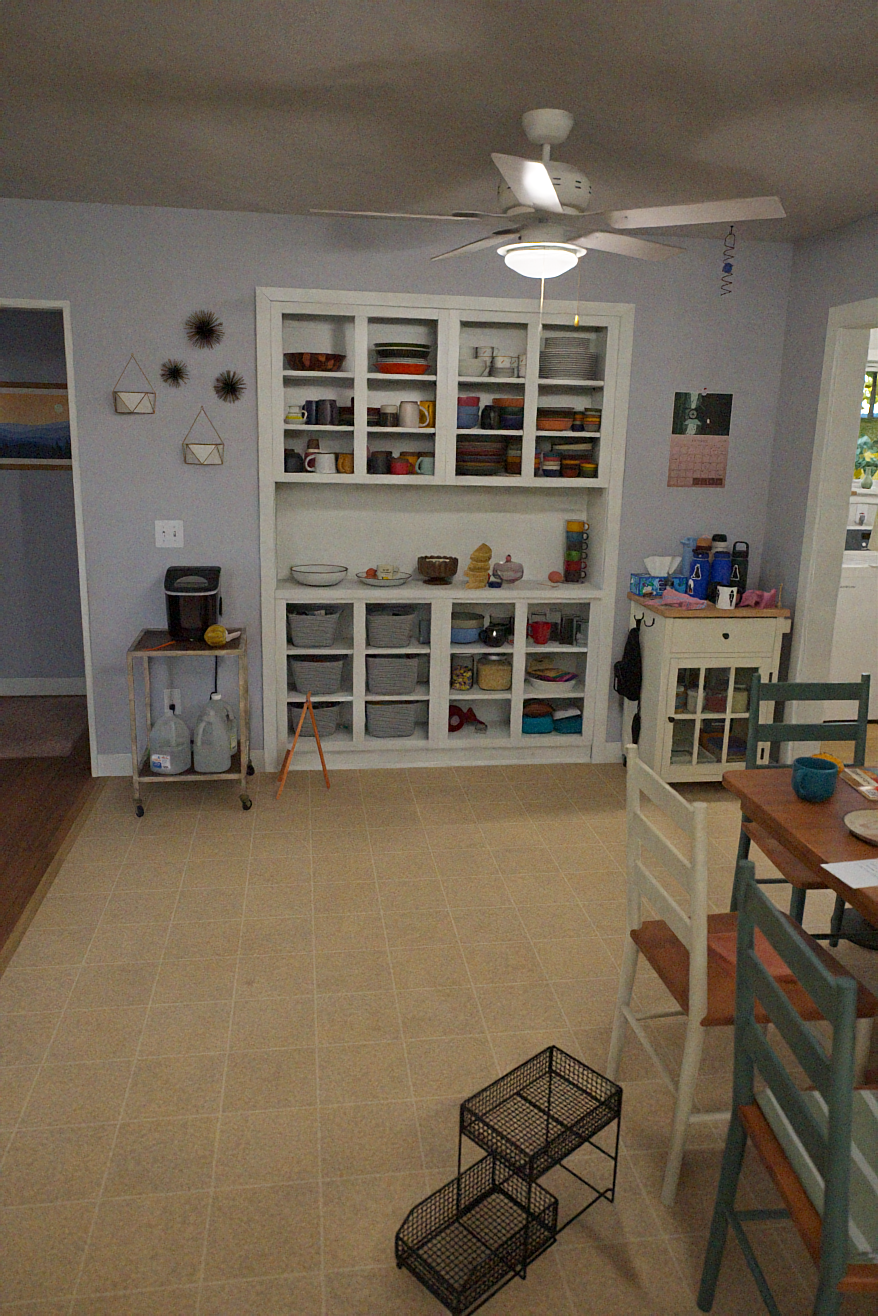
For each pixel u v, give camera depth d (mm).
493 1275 1739
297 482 4452
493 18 2011
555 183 2549
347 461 4218
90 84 2464
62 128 2840
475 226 4021
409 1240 1889
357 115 2655
